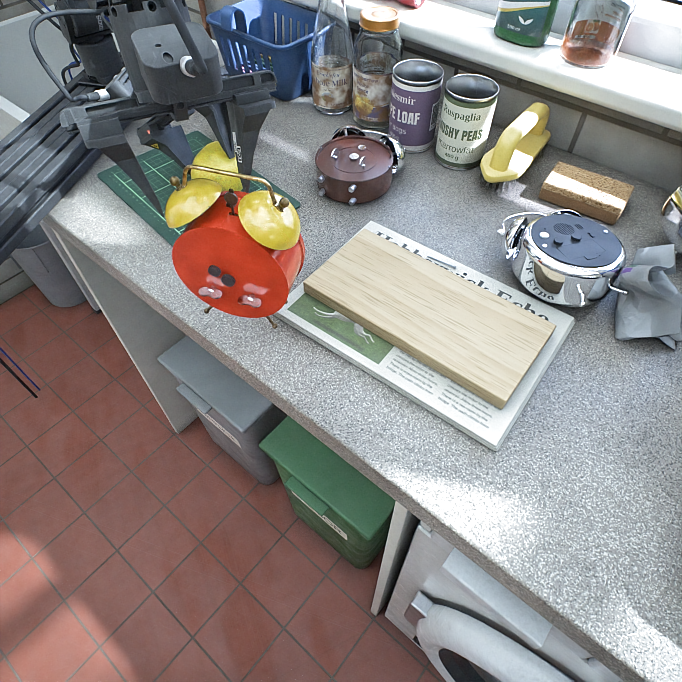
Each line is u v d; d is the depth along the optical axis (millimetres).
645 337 560
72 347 1680
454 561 551
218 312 583
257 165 764
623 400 511
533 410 504
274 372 532
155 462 1430
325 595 1219
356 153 713
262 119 414
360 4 797
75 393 1570
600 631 385
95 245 654
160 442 1468
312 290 572
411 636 1115
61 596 1218
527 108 713
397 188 728
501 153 679
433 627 729
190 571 1253
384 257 597
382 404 508
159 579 1241
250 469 1347
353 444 481
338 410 504
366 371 529
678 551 421
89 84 828
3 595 1220
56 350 1672
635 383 523
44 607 1204
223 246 437
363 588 1229
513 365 501
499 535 429
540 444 481
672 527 433
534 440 483
